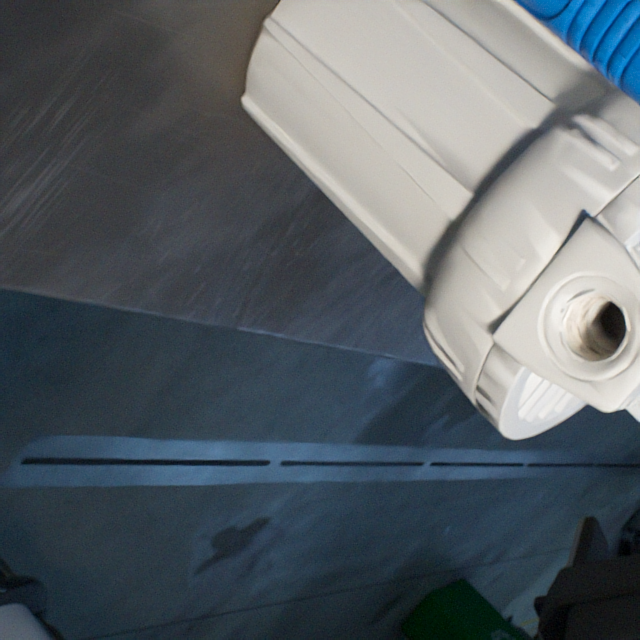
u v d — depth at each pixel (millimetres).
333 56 467
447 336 447
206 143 512
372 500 4315
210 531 3532
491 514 5584
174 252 551
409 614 5850
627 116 424
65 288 515
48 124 442
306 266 641
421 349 826
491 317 426
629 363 400
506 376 429
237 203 558
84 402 2597
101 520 3025
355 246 662
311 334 700
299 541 4100
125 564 3297
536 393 463
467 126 444
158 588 3565
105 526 3062
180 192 523
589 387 407
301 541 4113
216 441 3153
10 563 2865
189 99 485
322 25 470
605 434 6005
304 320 682
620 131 420
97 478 2864
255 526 3740
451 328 443
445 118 447
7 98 420
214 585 3851
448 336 446
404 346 803
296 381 3226
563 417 502
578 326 421
